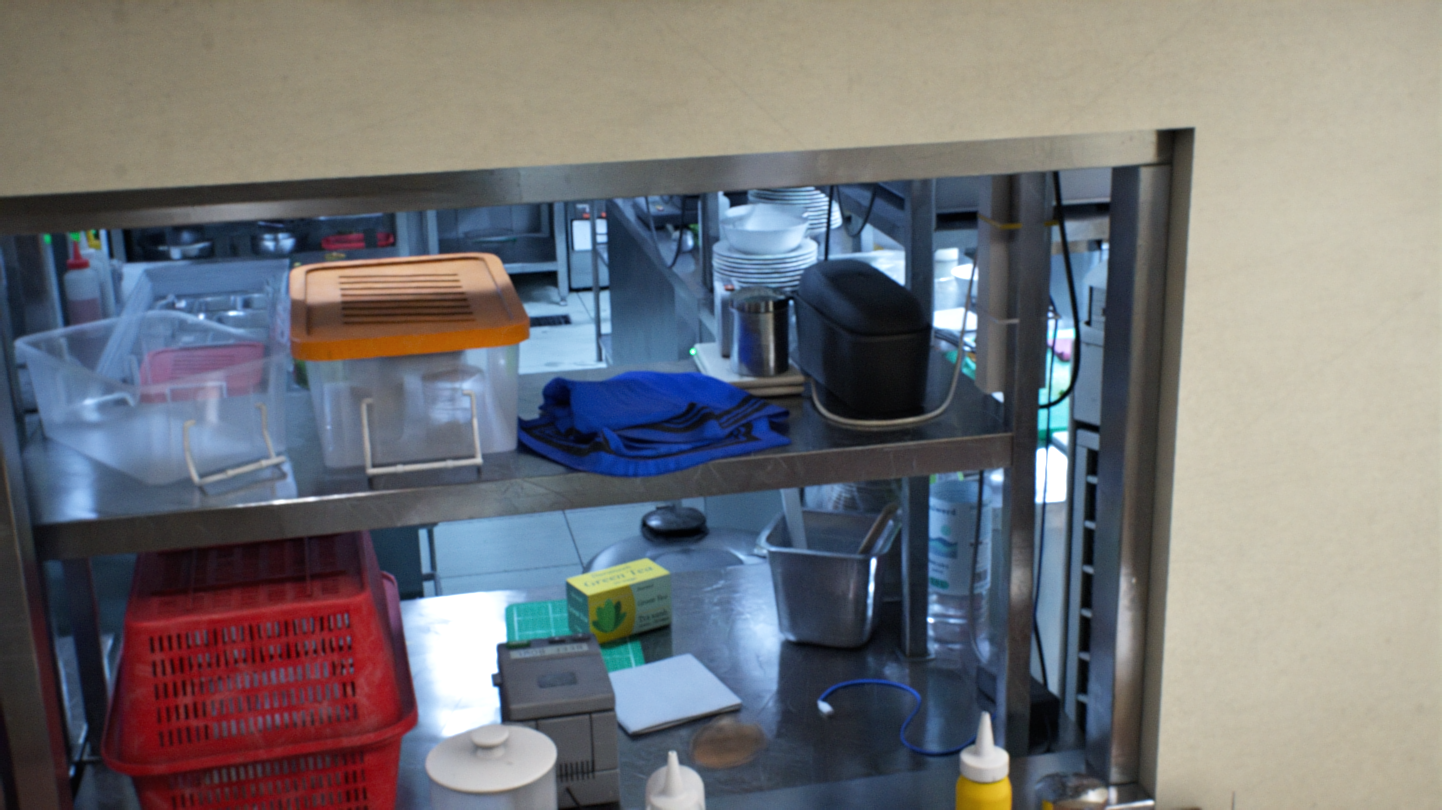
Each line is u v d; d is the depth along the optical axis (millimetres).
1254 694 1780
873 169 1569
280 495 1694
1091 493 2207
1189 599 1729
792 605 2306
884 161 1569
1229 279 1633
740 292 1987
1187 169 1603
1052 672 2788
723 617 2425
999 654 1926
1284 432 1695
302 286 1925
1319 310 1663
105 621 3249
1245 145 1596
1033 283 1778
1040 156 1599
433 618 2447
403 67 1418
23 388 3070
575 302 7540
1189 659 1750
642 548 3099
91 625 2036
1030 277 1775
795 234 3871
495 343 1735
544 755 1482
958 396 1950
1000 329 1819
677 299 4303
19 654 1536
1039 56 1530
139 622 1732
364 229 5113
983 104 1532
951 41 1509
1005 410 1840
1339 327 1673
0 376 1494
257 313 4287
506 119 1448
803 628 2314
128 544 1661
